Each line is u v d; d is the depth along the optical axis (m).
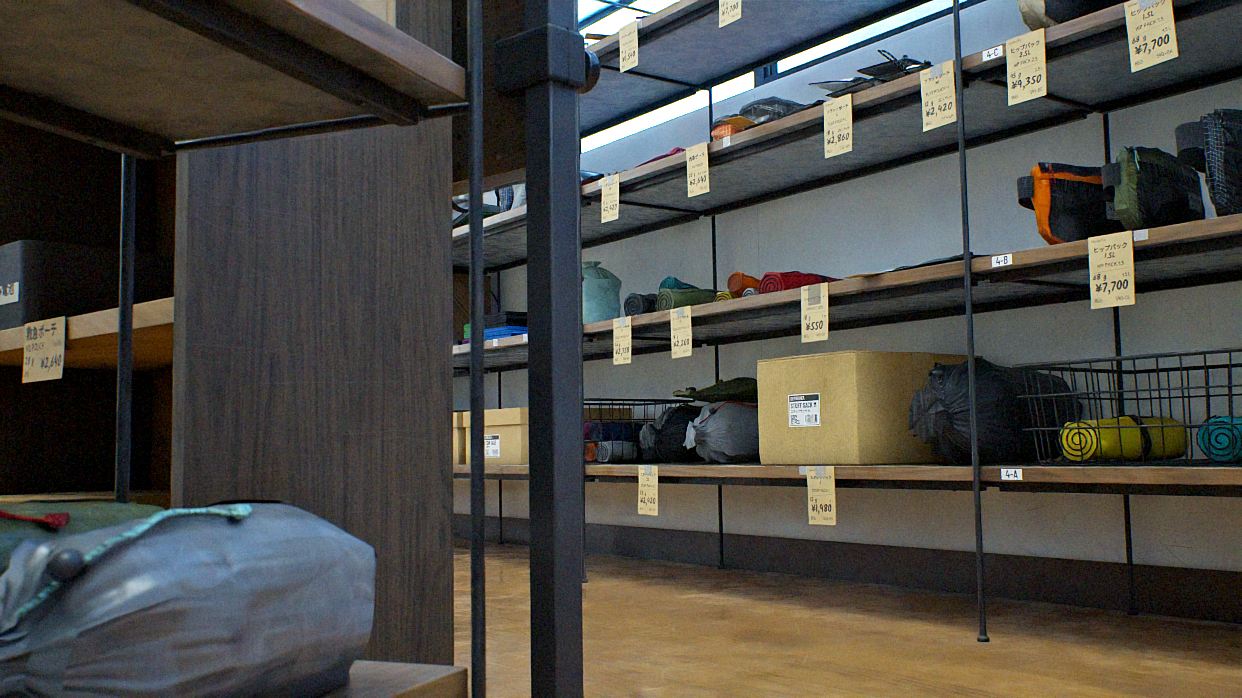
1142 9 1.347
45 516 0.530
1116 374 1.756
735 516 2.431
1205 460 1.448
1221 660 1.329
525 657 1.422
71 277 1.037
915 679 1.251
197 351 0.776
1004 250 1.924
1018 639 1.492
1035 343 1.870
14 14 0.502
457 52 1.008
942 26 2.045
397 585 0.884
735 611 1.786
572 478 0.897
